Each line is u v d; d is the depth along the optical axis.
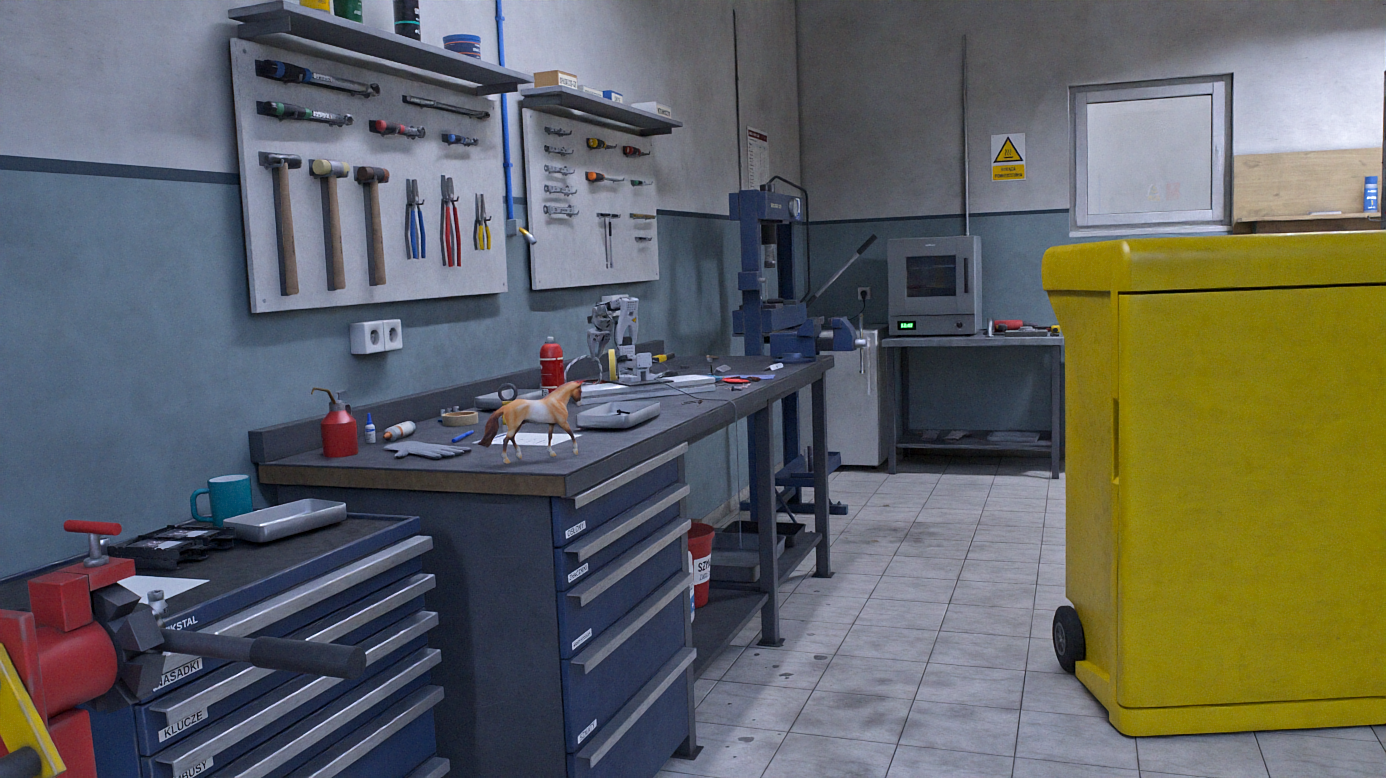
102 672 0.960
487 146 3.172
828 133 6.800
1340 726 2.776
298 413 2.455
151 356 2.057
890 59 6.609
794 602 4.026
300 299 2.408
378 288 2.679
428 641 2.230
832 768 2.698
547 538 2.099
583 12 3.866
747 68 5.787
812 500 5.707
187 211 2.140
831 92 6.760
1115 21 6.139
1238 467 2.689
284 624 1.694
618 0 4.160
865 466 6.564
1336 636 2.728
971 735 2.846
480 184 3.136
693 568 3.391
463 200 3.050
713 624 3.273
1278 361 2.660
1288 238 2.653
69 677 0.926
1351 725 2.752
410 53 2.661
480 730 2.214
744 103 5.736
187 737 1.505
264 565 1.767
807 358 4.008
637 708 2.372
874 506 5.510
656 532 2.564
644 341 4.421
